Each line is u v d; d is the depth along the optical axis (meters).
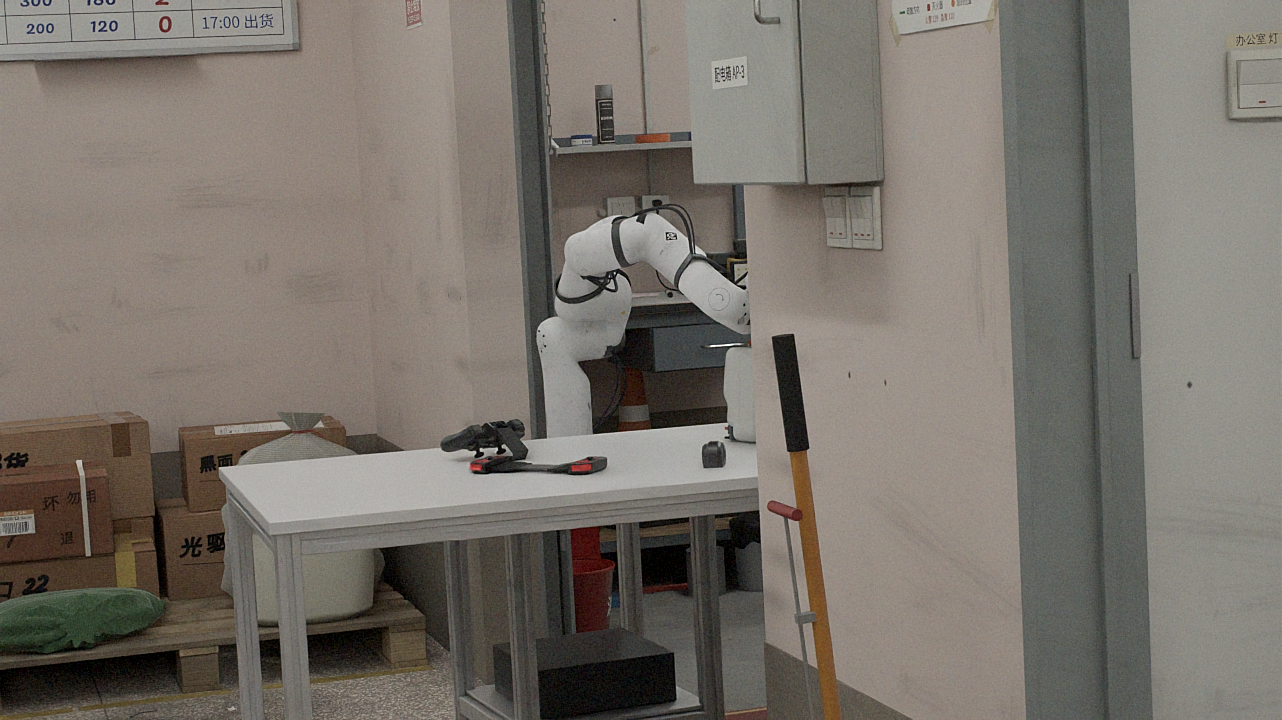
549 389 4.739
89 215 6.548
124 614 5.744
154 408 6.640
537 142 5.644
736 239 6.739
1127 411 2.774
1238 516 2.968
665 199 7.021
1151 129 2.892
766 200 3.542
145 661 6.142
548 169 5.600
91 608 5.702
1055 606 2.764
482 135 5.546
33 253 6.509
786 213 3.465
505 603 5.644
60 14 6.474
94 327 6.574
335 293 6.774
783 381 2.972
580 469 3.981
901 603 3.160
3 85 6.453
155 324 6.624
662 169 7.048
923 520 3.068
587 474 3.992
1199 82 2.908
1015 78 2.701
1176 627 2.952
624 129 7.003
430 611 6.249
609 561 6.013
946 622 3.022
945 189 2.922
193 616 6.048
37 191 6.501
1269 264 2.956
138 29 6.541
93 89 6.527
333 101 6.733
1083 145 2.732
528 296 5.607
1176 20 2.892
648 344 6.545
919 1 2.948
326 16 6.709
